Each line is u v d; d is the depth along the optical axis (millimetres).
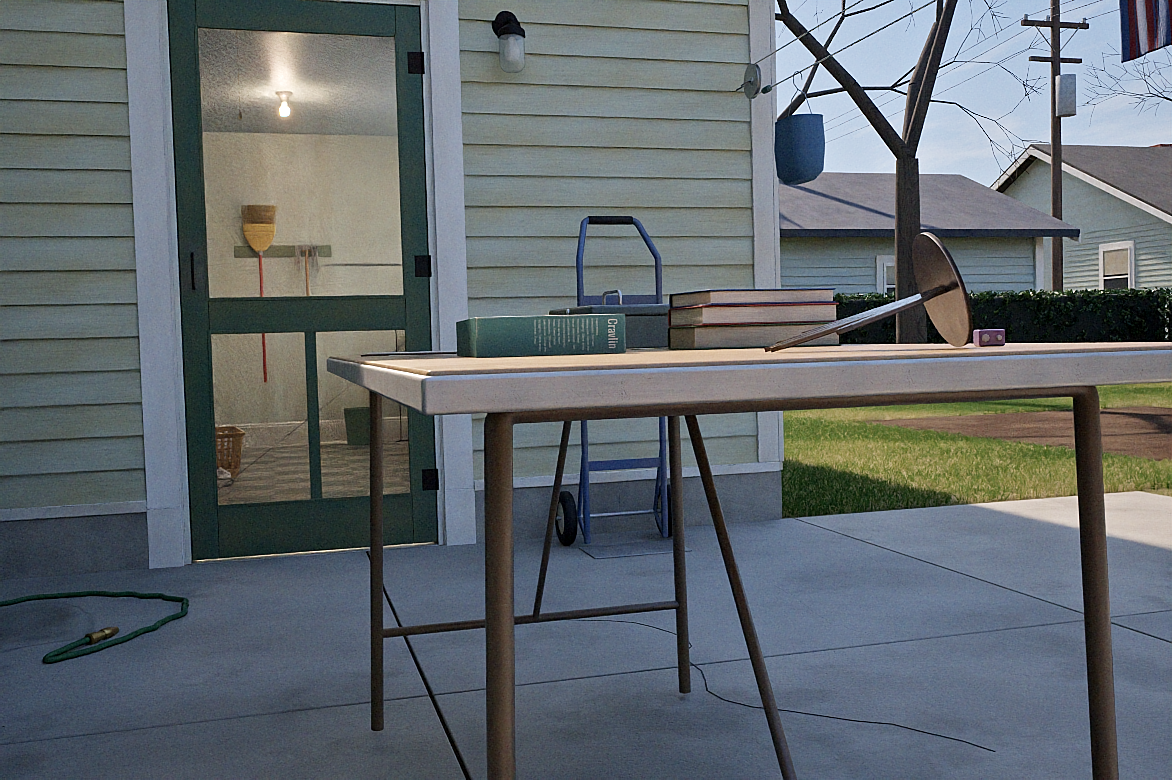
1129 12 2365
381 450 2098
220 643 2838
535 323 1362
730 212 4409
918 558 3659
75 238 3756
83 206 3759
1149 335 15286
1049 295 14812
